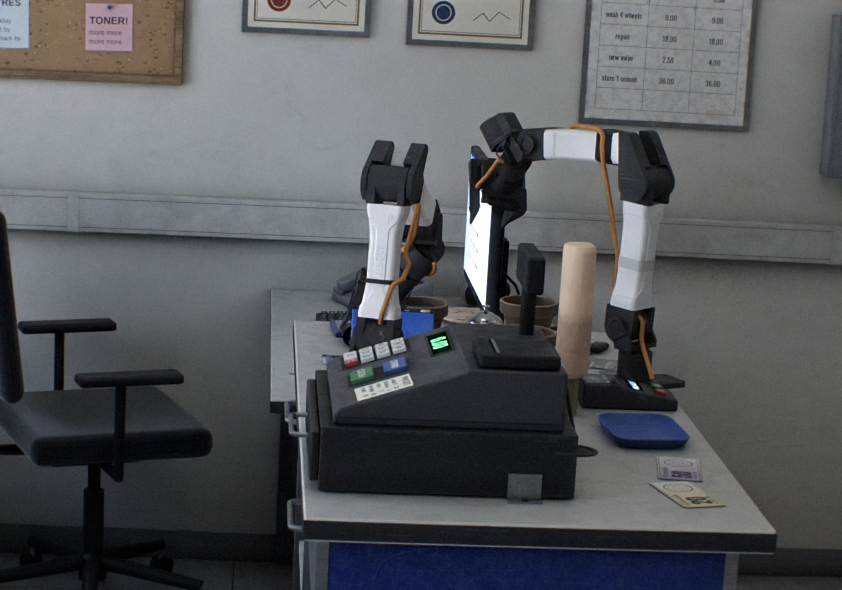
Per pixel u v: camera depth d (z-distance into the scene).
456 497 3.032
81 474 5.458
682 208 5.416
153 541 5.324
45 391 5.181
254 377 5.434
